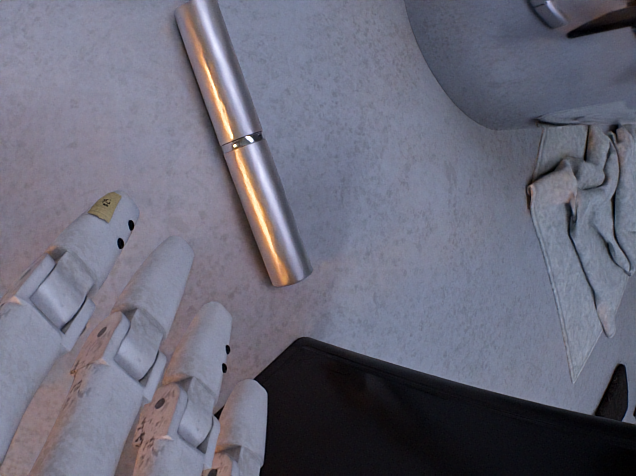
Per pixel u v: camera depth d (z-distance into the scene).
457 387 0.171
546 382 0.451
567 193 0.434
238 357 0.247
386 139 0.311
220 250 0.243
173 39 0.227
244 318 0.250
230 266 0.246
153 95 0.221
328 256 0.282
